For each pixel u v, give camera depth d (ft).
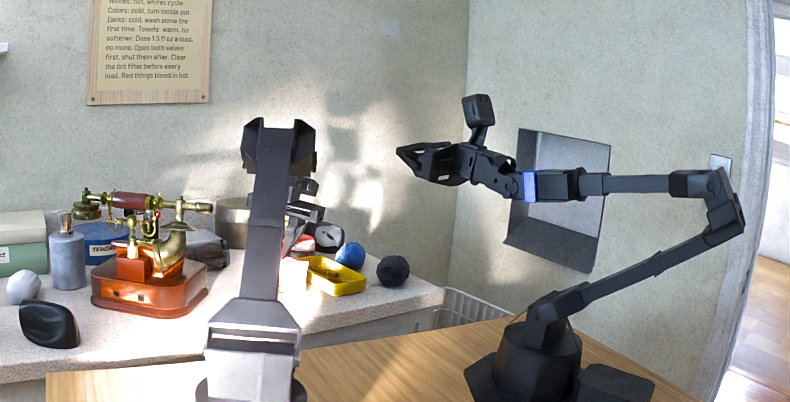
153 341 3.015
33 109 4.214
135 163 4.751
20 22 3.984
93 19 4.256
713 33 3.633
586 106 5.006
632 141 4.589
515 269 5.991
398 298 3.796
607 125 4.818
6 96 4.076
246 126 2.580
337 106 5.600
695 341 4.051
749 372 7.853
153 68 4.608
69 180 4.498
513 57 5.733
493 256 6.265
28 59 4.095
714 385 3.854
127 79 4.522
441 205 6.597
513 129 5.861
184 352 3.081
